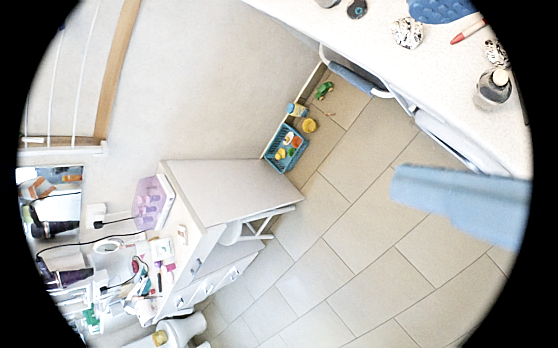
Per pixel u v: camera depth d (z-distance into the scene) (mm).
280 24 896
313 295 1461
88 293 1014
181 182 983
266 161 1584
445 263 990
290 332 1595
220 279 1485
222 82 949
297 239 1521
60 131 649
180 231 892
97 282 1028
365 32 341
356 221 1265
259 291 1771
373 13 330
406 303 1103
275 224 1634
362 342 1255
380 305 1190
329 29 378
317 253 1430
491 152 257
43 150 590
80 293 1018
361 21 343
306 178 1455
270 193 1289
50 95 559
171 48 718
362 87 965
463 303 930
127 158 901
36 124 575
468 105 264
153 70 731
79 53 547
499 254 840
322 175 1383
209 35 769
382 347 1178
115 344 2037
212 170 1171
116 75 652
